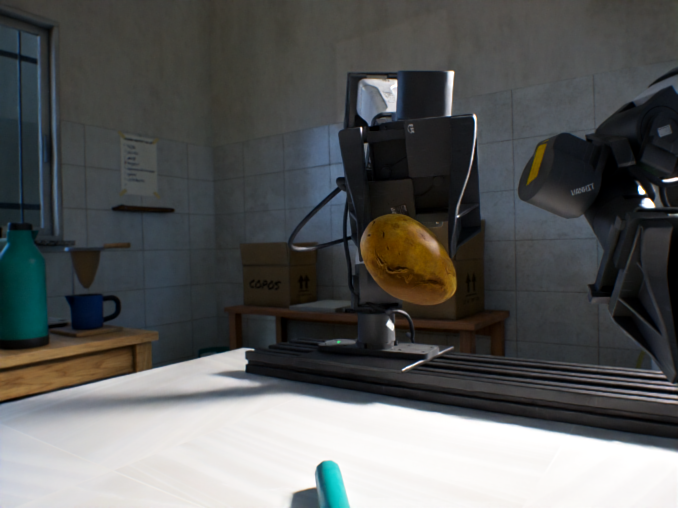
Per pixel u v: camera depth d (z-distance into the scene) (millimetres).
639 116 471
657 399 580
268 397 777
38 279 1250
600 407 605
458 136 428
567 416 626
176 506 445
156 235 2723
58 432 636
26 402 768
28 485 487
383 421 657
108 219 2499
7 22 2178
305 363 855
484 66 2098
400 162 475
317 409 713
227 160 2971
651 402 575
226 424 658
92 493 470
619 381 670
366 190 452
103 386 858
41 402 768
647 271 396
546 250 1974
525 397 655
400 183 467
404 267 378
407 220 393
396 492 463
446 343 2222
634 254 409
